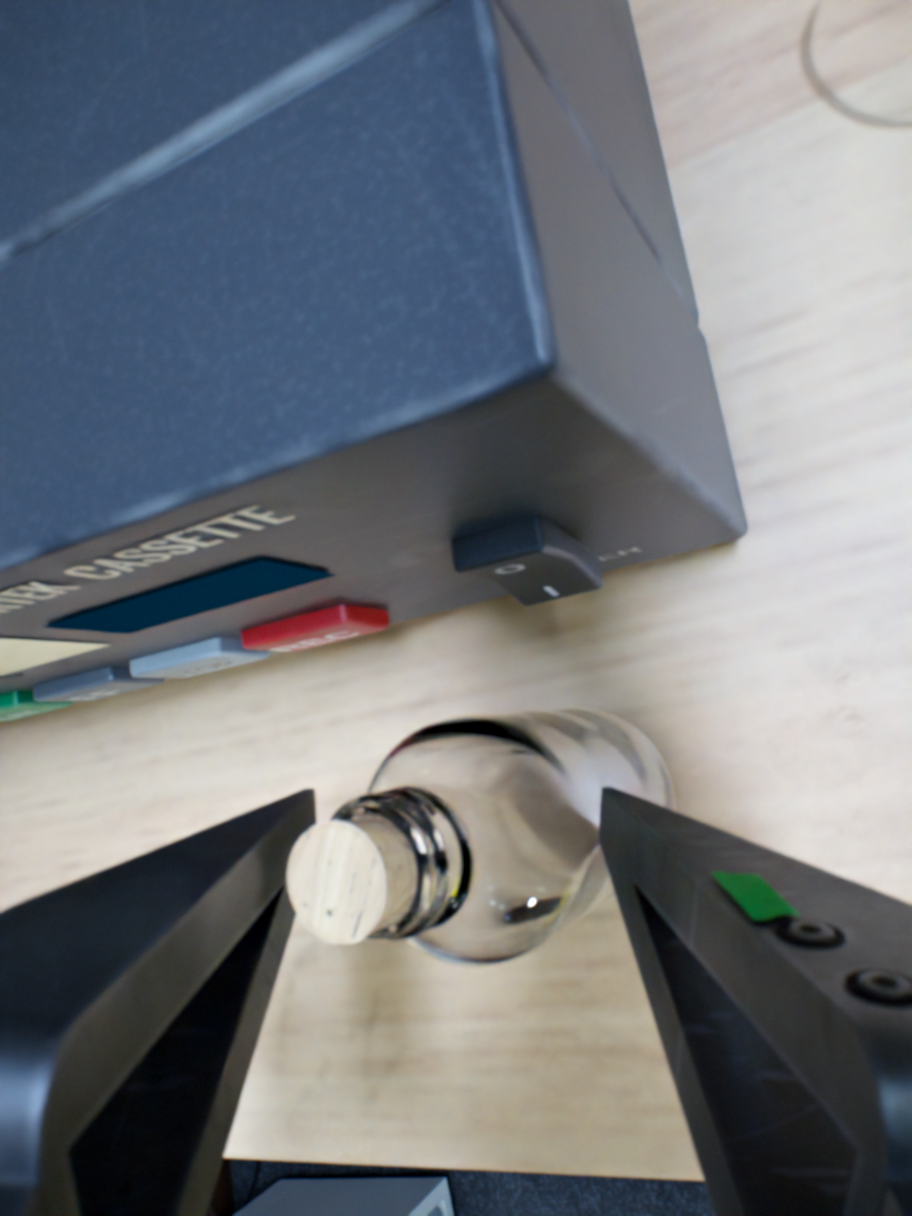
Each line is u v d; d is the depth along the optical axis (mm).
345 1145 223
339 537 133
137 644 191
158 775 265
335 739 237
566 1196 1051
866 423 183
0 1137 64
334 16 103
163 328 111
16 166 129
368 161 99
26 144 128
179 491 107
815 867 100
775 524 190
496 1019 208
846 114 191
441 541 145
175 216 112
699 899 99
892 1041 66
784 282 194
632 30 196
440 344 92
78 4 126
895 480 180
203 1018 108
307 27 105
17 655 181
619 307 117
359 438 97
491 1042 208
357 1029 225
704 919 97
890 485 180
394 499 119
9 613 147
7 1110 64
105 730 277
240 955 116
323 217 101
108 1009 74
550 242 93
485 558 141
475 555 142
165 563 132
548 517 140
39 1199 64
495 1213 1089
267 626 192
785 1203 91
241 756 251
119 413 113
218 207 109
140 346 113
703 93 207
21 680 214
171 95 115
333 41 103
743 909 89
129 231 116
